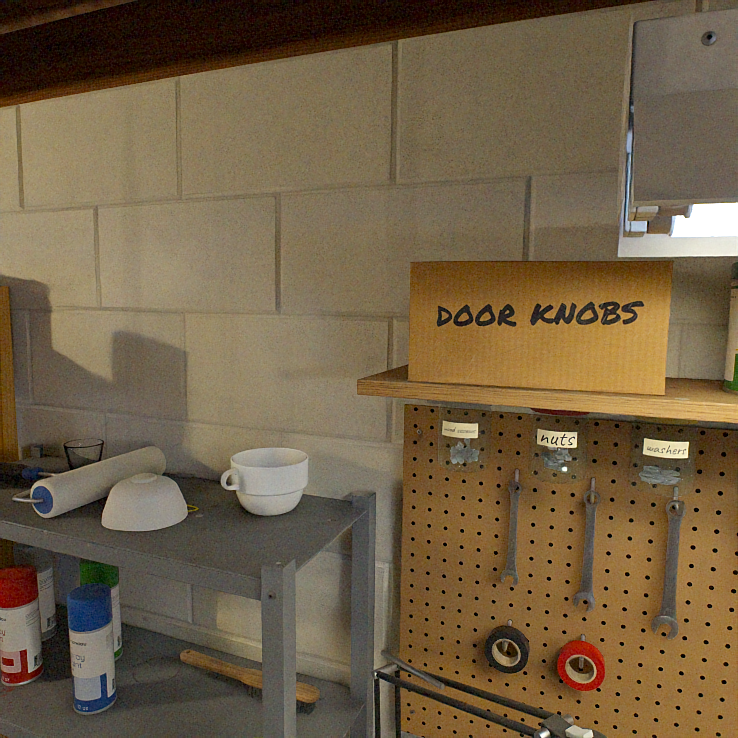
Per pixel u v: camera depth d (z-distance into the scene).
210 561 0.721
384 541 0.944
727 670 0.750
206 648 1.091
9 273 1.203
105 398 1.137
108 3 0.930
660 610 0.754
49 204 1.143
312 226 0.934
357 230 0.906
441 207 0.854
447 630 0.891
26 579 0.966
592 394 0.606
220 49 1.099
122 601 1.177
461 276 0.654
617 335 0.610
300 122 0.924
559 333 0.628
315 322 0.950
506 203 0.819
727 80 0.240
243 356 1.009
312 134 0.918
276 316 0.979
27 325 1.202
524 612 0.843
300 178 0.934
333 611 0.993
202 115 0.990
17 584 0.956
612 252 0.775
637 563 0.779
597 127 0.766
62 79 1.252
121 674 1.009
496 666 0.835
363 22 0.991
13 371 1.197
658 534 0.765
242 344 1.007
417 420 0.875
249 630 1.065
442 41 0.829
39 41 1.266
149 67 1.164
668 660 0.776
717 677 0.755
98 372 1.138
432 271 0.664
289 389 0.981
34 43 1.272
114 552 0.762
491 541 0.851
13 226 1.185
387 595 0.955
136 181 1.057
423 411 0.870
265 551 0.753
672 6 0.719
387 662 0.969
